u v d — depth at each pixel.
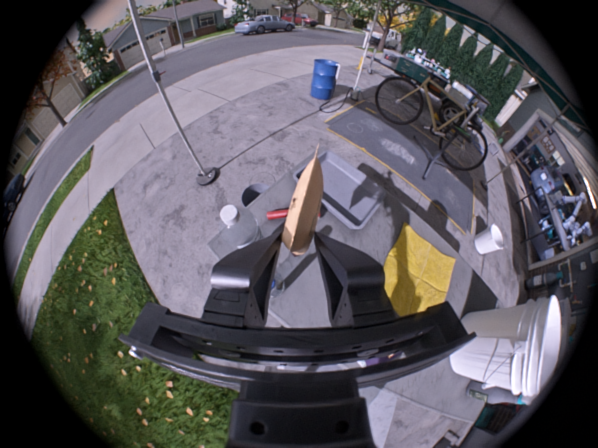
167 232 1.198
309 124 1.936
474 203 1.707
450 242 1.394
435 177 1.783
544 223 1.731
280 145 1.719
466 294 0.457
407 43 4.745
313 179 0.124
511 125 2.944
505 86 2.735
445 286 0.467
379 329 0.054
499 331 0.220
